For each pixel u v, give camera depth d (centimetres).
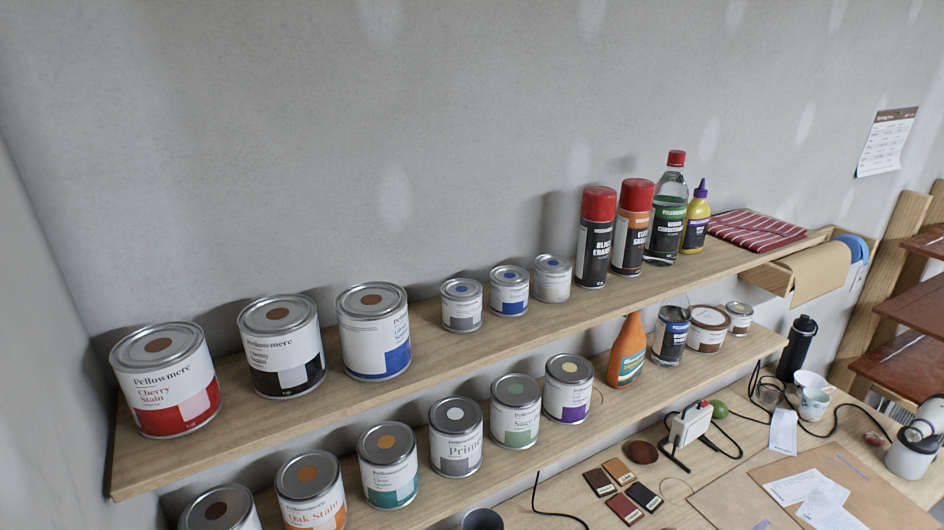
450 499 95.4
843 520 134.5
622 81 102.2
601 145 106.2
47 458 48.1
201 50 65.0
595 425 112.1
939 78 171.4
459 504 94.6
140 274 71.8
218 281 77.7
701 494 142.1
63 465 51.3
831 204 168.4
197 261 75.0
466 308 86.0
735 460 153.3
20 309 50.8
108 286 70.4
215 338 81.0
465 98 86.3
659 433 162.8
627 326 117.5
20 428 44.3
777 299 176.4
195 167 70.0
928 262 214.2
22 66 57.2
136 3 60.0
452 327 88.1
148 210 69.2
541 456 104.5
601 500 140.9
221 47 66.0
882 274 204.0
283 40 69.2
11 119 58.5
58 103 60.1
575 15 90.6
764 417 169.2
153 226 70.3
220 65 66.7
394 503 92.6
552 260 98.1
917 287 210.9
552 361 113.3
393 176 85.3
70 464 53.2
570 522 134.9
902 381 201.3
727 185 134.5
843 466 150.8
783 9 117.9
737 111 124.3
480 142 91.2
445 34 80.1
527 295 93.0
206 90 67.0
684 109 114.6
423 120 84.0
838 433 162.9
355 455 104.7
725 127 124.4
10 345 46.6
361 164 81.7
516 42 86.9
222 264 77.0
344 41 73.1
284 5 67.6
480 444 99.9
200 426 68.4
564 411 110.5
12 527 38.9
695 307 138.6
